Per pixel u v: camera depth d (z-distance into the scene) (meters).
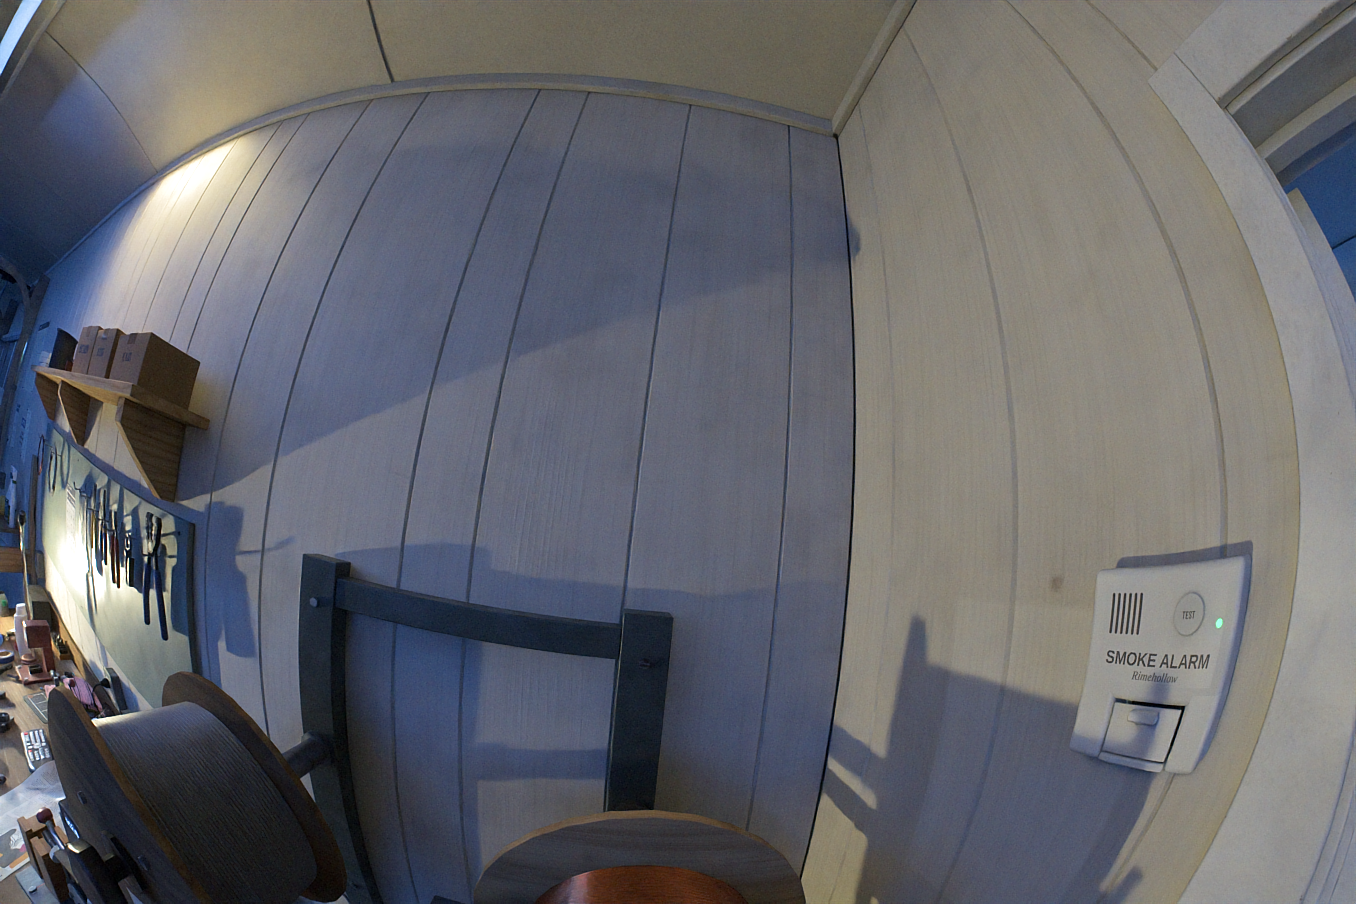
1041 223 0.309
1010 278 0.357
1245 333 0.112
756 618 0.590
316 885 0.190
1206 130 0.079
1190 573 0.138
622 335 0.644
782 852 0.518
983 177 0.385
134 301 0.491
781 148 0.772
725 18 0.590
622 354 0.638
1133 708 0.148
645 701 0.505
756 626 0.588
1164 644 0.143
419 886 0.414
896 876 0.324
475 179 0.666
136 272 0.499
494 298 0.628
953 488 0.426
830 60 0.647
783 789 0.542
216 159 0.597
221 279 0.557
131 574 0.363
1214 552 0.137
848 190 0.748
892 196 0.589
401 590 0.509
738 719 0.558
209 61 0.283
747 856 0.281
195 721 0.185
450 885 0.428
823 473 0.646
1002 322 0.370
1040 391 0.319
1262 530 0.094
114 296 0.465
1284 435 0.077
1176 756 0.093
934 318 0.485
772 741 0.557
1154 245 0.188
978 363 0.405
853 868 0.402
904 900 0.290
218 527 0.485
